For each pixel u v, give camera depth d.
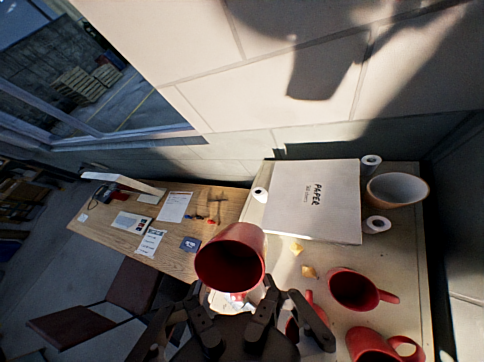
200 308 0.138
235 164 0.808
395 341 0.304
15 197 3.425
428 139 0.399
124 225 1.155
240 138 0.577
